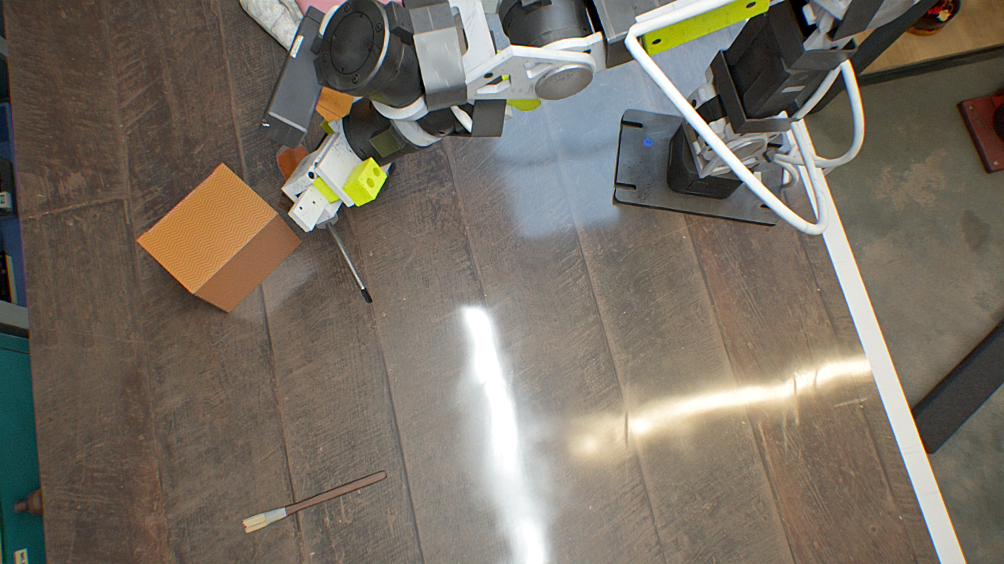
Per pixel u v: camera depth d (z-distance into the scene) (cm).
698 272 80.6
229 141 81.3
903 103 186.4
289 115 46.2
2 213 122.8
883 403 78.3
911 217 178.4
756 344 78.9
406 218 80.2
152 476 71.8
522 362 76.9
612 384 76.8
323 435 73.8
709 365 78.0
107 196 78.9
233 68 83.7
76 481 71.3
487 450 74.3
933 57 166.3
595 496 73.8
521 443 74.7
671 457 75.2
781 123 62.1
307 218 49.8
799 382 78.1
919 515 75.2
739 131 63.0
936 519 75.5
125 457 72.1
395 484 73.0
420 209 80.6
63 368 74.0
